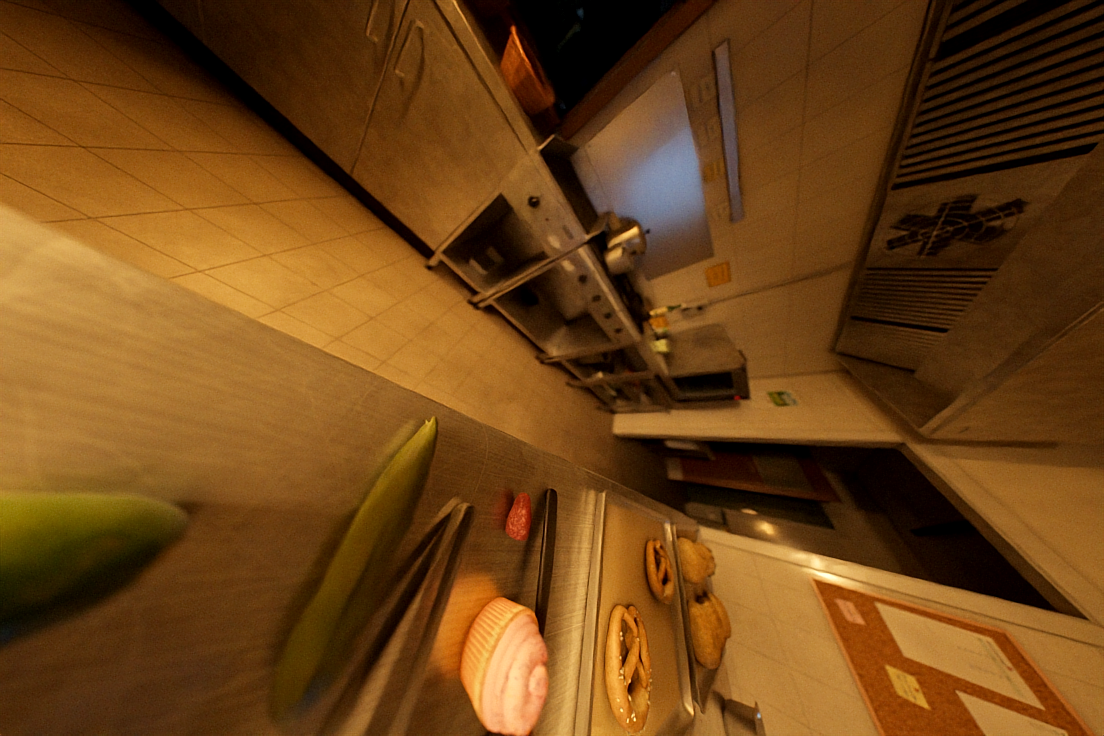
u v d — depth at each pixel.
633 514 0.451
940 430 1.133
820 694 1.034
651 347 1.400
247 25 0.660
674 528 0.586
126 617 0.084
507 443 0.255
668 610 0.443
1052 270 0.763
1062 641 0.877
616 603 0.318
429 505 0.175
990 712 0.851
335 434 0.145
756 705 0.527
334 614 0.104
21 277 0.088
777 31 0.741
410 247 1.243
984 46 0.643
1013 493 1.147
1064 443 1.174
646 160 1.075
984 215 0.832
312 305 0.831
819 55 0.760
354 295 0.951
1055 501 1.079
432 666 0.148
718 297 1.604
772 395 2.071
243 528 0.109
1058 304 0.777
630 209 1.261
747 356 2.037
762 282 1.445
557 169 0.860
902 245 1.043
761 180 1.048
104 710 0.078
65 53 0.588
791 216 1.134
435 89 0.687
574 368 1.884
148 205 0.617
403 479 0.142
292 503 0.123
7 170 0.490
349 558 0.116
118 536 0.068
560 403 1.972
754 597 1.319
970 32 0.649
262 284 0.745
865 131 0.869
